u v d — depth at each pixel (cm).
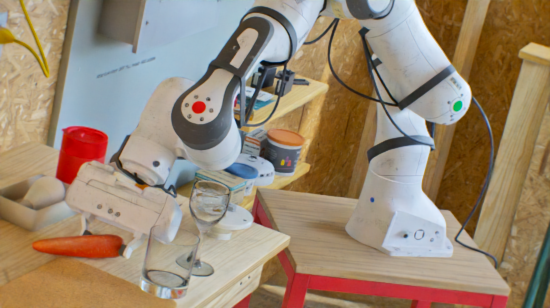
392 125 290.4
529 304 353.7
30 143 287.5
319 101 452.8
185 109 238.7
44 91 288.0
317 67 440.2
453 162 514.0
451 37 504.0
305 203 308.8
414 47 277.9
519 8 492.4
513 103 378.2
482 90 503.9
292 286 278.8
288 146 383.2
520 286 387.5
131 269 243.4
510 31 495.4
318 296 460.5
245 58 244.0
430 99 279.1
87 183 248.4
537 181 379.2
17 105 279.9
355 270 281.1
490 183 385.5
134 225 243.5
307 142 455.0
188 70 345.9
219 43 358.2
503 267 388.2
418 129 292.0
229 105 240.0
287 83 373.3
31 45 277.4
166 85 250.9
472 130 508.6
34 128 289.1
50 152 285.3
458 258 298.4
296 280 278.5
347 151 499.5
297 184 459.4
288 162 385.4
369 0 258.4
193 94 240.0
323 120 462.9
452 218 319.6
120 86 314.6
